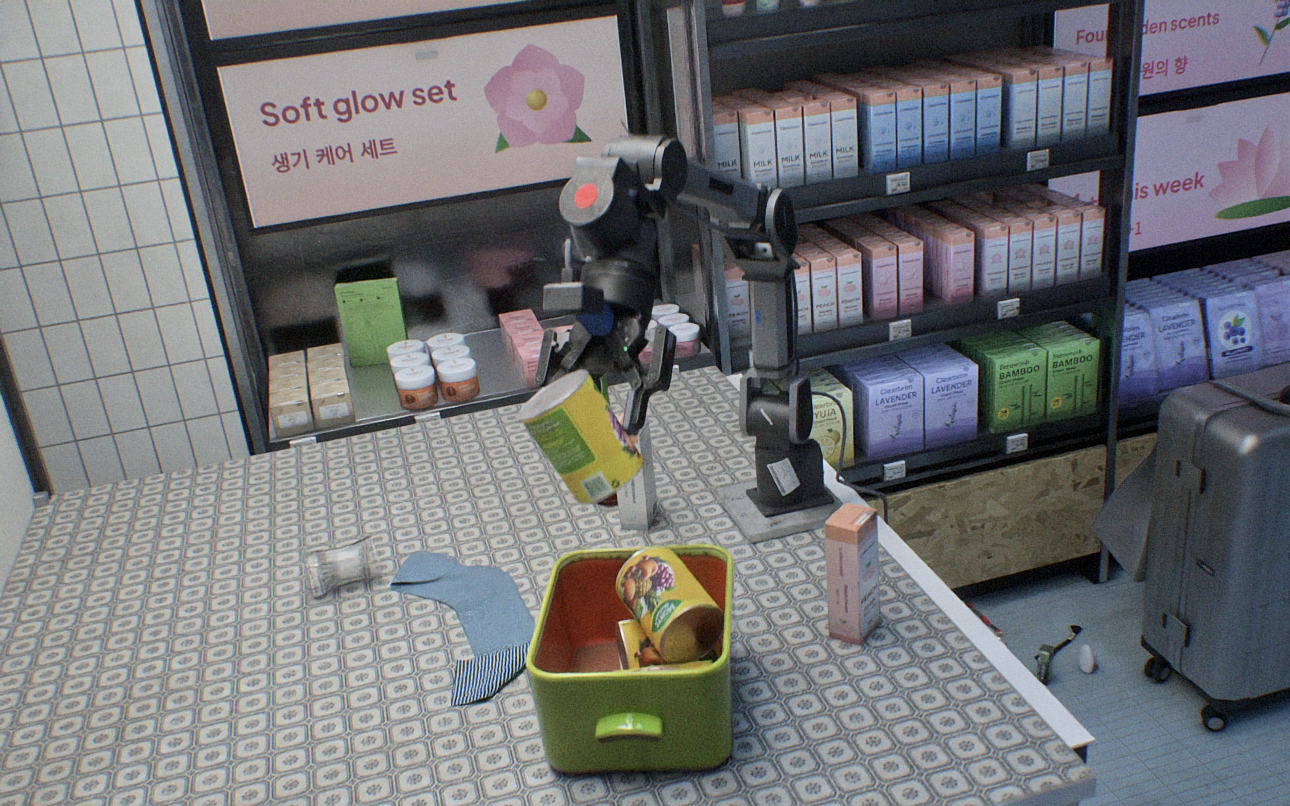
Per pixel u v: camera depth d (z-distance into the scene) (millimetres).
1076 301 2673
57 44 1933
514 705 1360
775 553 1601
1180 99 2981
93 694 1454
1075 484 2841
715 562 1382
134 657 1518
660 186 1222
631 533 1683
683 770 1238
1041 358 2724
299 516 1821
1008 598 2957
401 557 1682
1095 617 2855
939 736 1249
